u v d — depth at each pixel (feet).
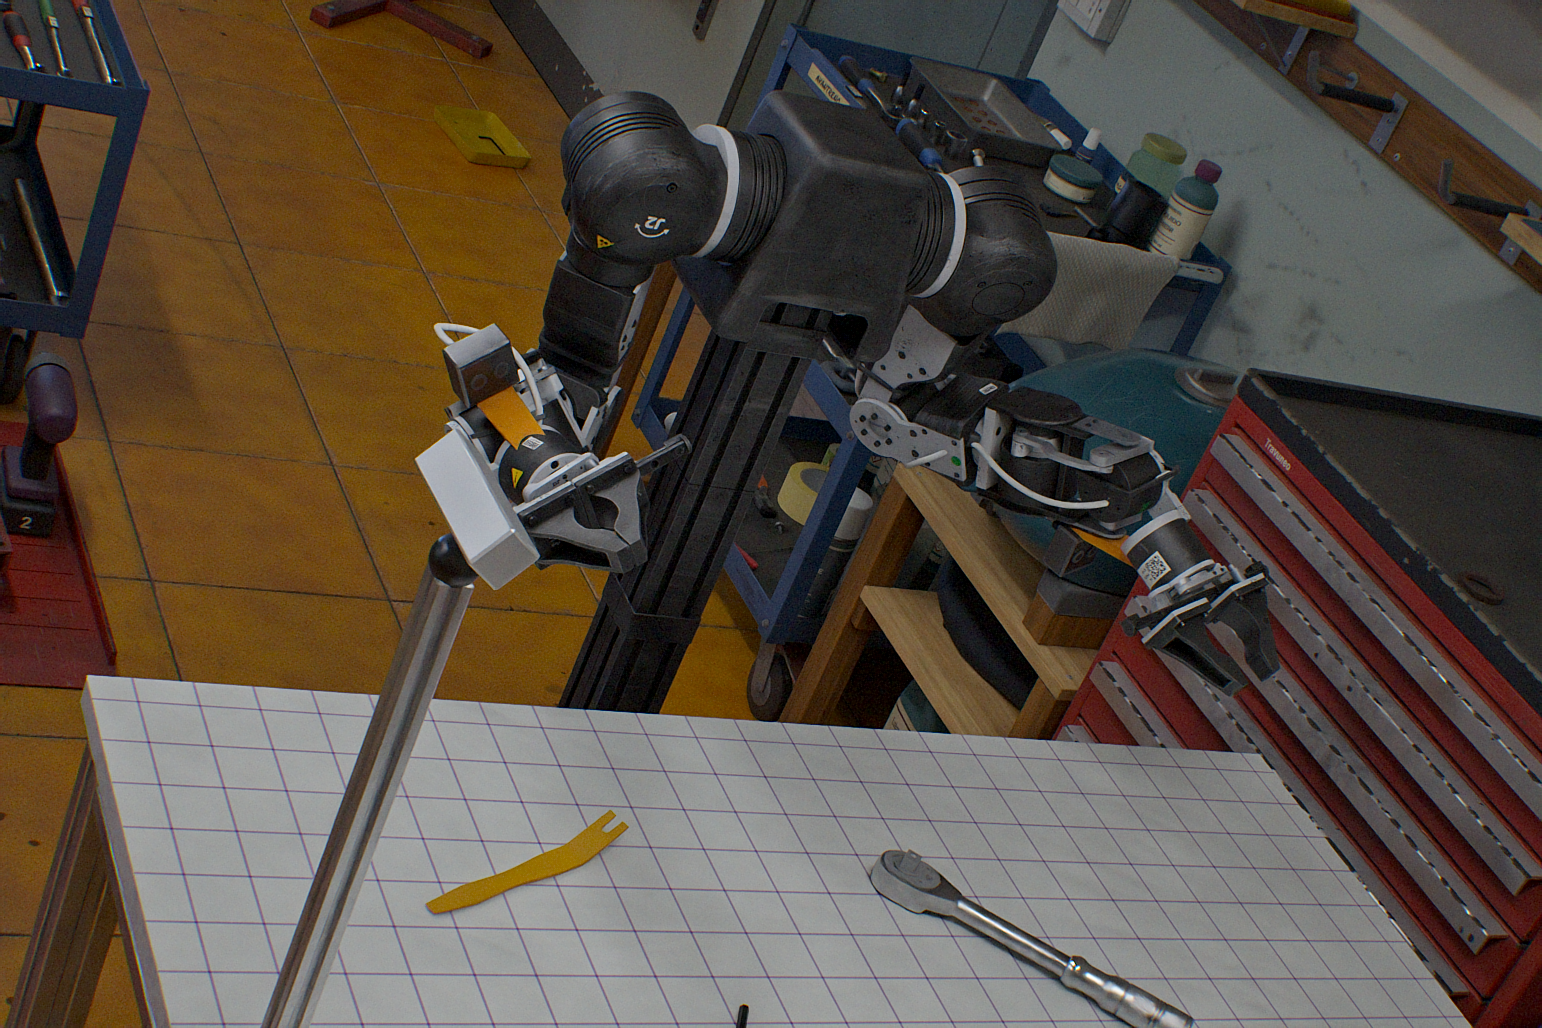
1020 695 9.718
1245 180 10.658
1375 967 6.393
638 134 5.630
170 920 4.866
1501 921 7.045
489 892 5.294
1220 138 10.831
